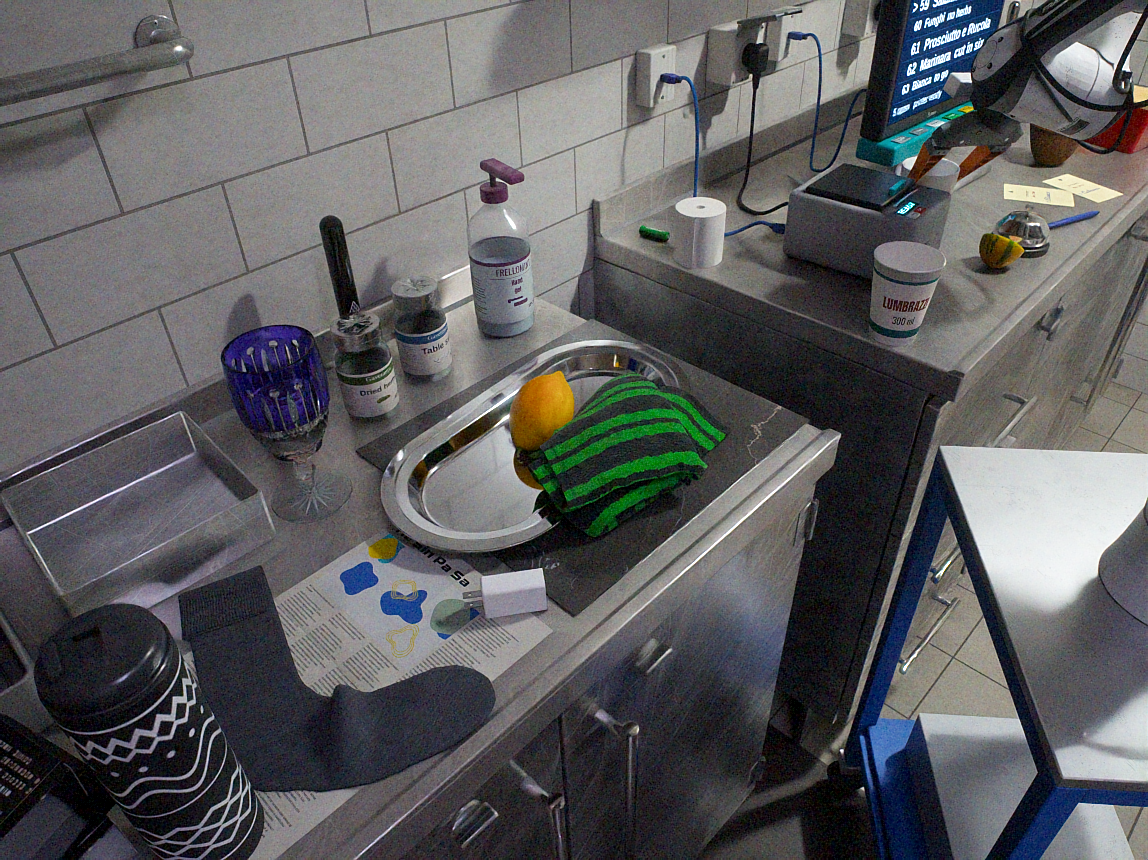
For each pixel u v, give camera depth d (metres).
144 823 0.492
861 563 1.246
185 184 0.837
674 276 1.246
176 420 0.876
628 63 1.227
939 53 1.333
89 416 0.864
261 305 0.957
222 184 0.865
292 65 0.866
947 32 1.322
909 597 1.180
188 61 0.790
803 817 1.477
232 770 0.526
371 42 0.919
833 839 1.444
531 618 0.718
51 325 0.800
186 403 0.922
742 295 1.170
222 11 0.793
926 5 1.242
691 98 1.368
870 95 1.304
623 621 0.706
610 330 1.089
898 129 1.351
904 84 1.300
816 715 1.585
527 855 0.801
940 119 1.419
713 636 0.920
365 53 0.920
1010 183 1.454
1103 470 0.997
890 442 1.106
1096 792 0.703
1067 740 0.719
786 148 1.612
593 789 0.852
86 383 0.848
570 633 0.705
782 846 1.438
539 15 1.072
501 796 0.707
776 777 1.540
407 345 0.978
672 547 0.781
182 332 0.901
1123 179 1.459
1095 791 0.702
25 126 0.715
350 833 0.573
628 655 0.775
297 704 0.653
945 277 1.185
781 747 1.588
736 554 0.867
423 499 0.838
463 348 1.070
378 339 0.899
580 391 0.980
